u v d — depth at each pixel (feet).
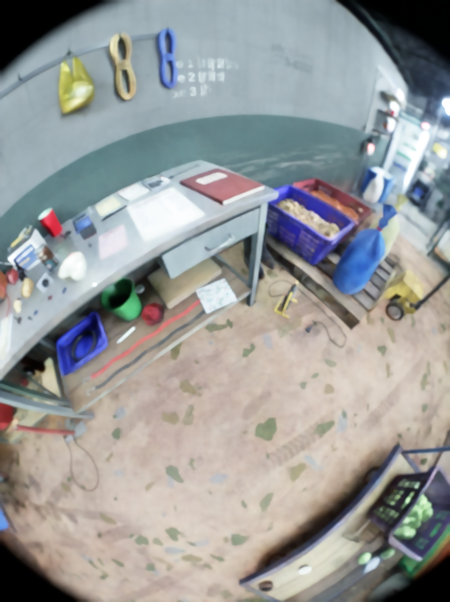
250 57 1.507
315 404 3.330
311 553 1.193
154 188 2.252
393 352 3.743
